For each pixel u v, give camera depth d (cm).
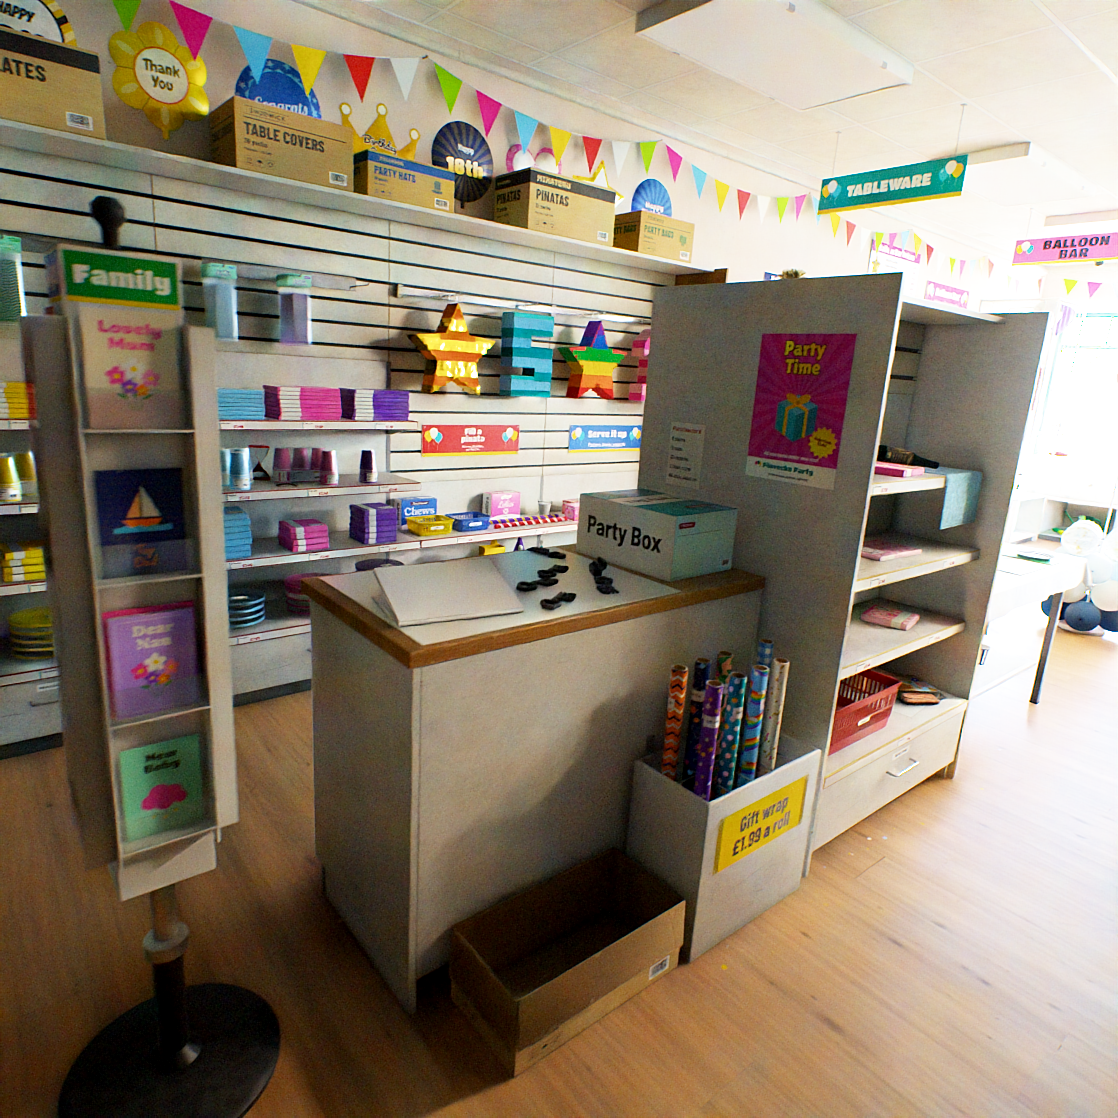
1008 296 783.2
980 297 742.7
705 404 236.2
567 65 367.5
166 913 142.8
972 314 240.8
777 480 218.5
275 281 316.6
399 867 164.7
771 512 221.3
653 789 193.8
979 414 267.5
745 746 197.6
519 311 398.2
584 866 195.6
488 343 368.5
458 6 314.0
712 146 460.6
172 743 129.7
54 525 112.2
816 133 443.6
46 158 260.0
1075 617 471.6
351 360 345.6
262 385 323.0
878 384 191.8
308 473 324.4
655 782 193.0
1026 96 370.4
